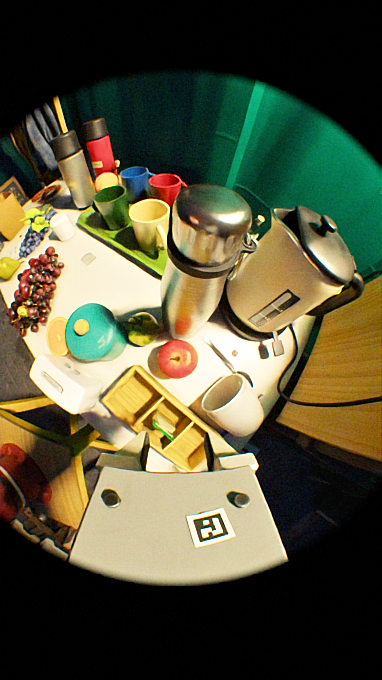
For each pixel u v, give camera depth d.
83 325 0.201
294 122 0.114
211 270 0.099
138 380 0.287
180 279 0.122
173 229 0.087
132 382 0.286
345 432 0.110
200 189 0.070
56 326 0.268
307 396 0.228
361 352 0.157
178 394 0.290
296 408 0.234
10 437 0.233
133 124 0.328
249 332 0.307
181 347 0.250
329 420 0.149
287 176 0.269
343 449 0.099
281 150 0.216
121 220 0.342
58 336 0.266
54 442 0.253
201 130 0.274
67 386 0.196
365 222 0.186
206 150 0.340
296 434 0.208
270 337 0.302
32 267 0.273
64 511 0.190
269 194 0.362
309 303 0.172
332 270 0.117
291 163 0.227
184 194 0.069
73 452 0.261
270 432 0.484
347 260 0.121
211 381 0.299
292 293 0.172
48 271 0.293
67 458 0.245
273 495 0.789
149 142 0.377
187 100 0.173
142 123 0.297
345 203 0.199
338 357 0.207
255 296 0.228
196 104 0.183
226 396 0.286
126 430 0.268
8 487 0.110
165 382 0.295
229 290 0.292
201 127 0.263
